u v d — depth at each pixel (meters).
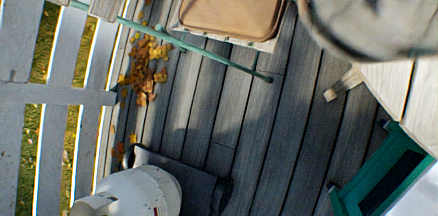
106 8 0.517
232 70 1.119
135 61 1.353
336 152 0.932
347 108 0.920
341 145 0.925
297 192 0.988
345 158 0.917
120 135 1.387
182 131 1.215
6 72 0.809
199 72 1.194
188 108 1.204
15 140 0.892
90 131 1.301
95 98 1.256
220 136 1.135
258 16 0.560
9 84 0.807
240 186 1.091
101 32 1.210
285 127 1.019
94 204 0.642
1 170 0.862
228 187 1.009
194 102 1.192
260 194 1.052
